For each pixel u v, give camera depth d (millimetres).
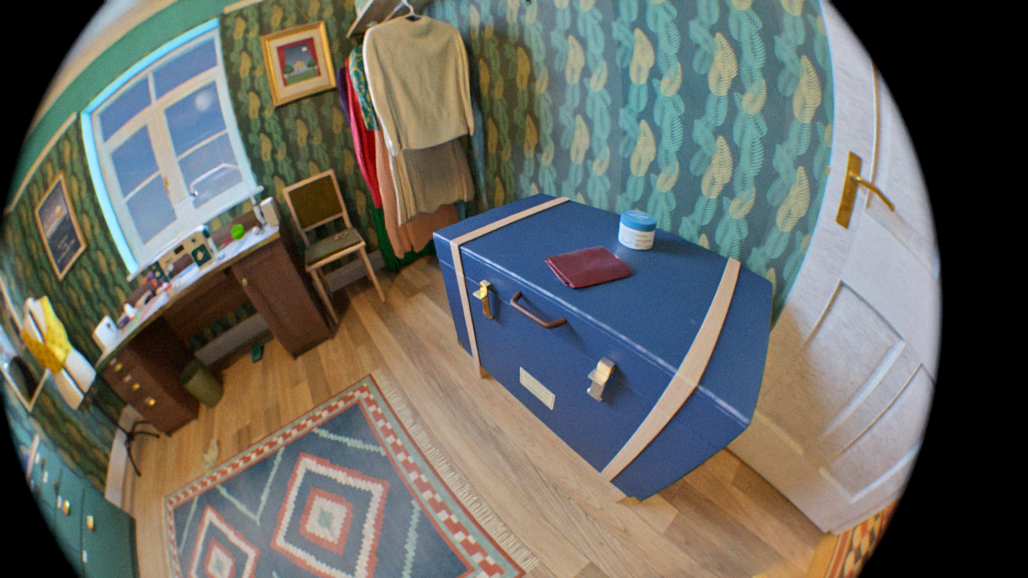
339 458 943
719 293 401
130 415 1000
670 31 340
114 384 600
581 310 443
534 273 548
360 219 1891
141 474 670
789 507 314
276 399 1219
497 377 916
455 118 1060
